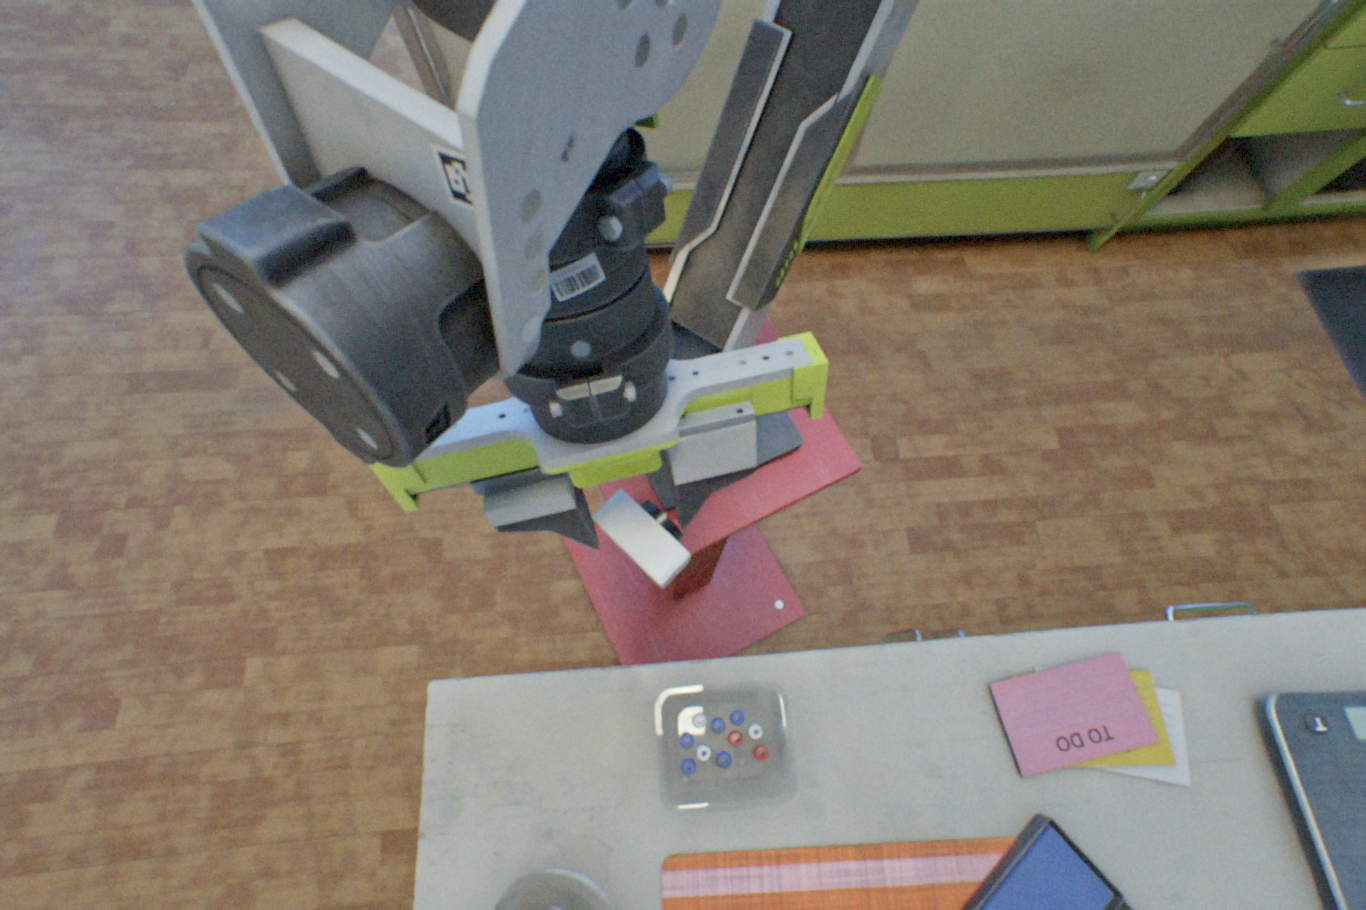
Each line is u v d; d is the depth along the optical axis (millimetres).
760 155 323
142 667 1342
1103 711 511
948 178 1474
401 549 1446
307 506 1474
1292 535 1521
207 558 1425
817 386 248
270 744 1296
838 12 280
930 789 493
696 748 499
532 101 102
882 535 1491
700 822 481
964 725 510
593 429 216
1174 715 516
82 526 1443
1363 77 1318
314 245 112
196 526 1450
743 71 304
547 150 113
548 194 121
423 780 485
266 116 130
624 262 178
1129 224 1725
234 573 1415
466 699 506
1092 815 490
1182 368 1676
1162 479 1562
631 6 111
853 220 1599
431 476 241
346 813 1257
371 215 127
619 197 151
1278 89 1332
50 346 1599
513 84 97
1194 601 1458
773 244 338
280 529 1453
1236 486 1562
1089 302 1742
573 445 223
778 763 497
